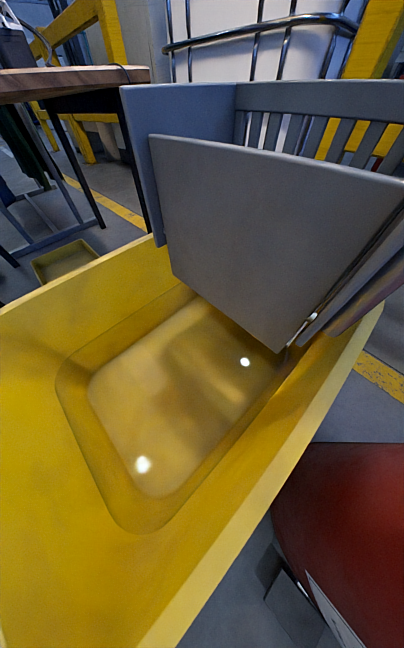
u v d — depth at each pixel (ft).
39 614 0.378
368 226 0.367
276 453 0.498
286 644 0.925
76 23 3.617
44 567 0.454
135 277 1.278
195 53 2.709
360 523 0.575
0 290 2.825
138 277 1.296
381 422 1.574
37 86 0.922
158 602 0.370
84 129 6.593
